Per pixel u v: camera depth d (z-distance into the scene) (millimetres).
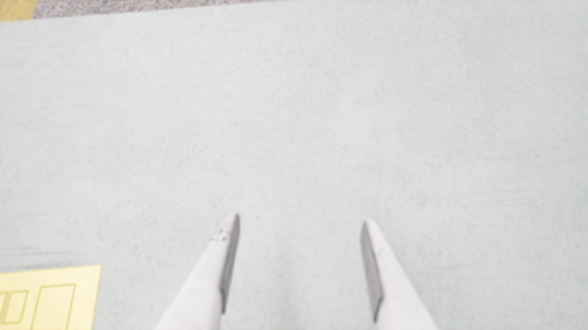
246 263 237
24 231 256
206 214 254
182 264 239
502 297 218
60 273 240
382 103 290
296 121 286
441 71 301
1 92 318
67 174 276
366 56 314
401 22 330
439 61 306
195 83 310
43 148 288
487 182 253
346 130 280
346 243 239
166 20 349
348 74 305
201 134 286
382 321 116
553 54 303
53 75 324
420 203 249
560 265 225
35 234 254
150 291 232
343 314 219
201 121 291
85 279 237
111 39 341
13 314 229
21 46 344
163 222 253
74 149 286
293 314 221
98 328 223
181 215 255
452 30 322
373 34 325
